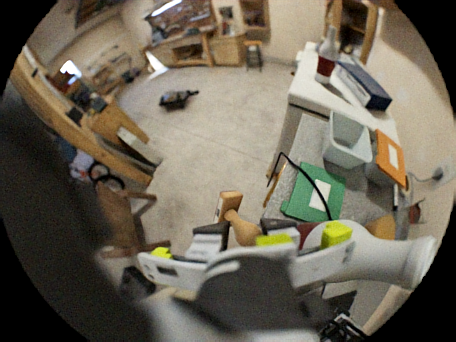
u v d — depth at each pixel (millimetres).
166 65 3026
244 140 1457
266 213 274
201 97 2007
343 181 250
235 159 1371
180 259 84
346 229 59
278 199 283
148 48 2577
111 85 3046
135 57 3480
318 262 52
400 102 232
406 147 211
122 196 955
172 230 1136
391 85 285
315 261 53
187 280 62
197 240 91
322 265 51
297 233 79
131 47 3055
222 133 1562
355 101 360
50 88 257
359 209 211
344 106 358
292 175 301
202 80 2304
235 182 1258
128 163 1154
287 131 630
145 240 1114
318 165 296
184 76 2604
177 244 1061
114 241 563
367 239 51
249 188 1204
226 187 1252
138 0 1190
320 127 345
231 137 1509
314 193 258
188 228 1125
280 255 55
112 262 980
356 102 356
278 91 1757
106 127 1128
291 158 322
